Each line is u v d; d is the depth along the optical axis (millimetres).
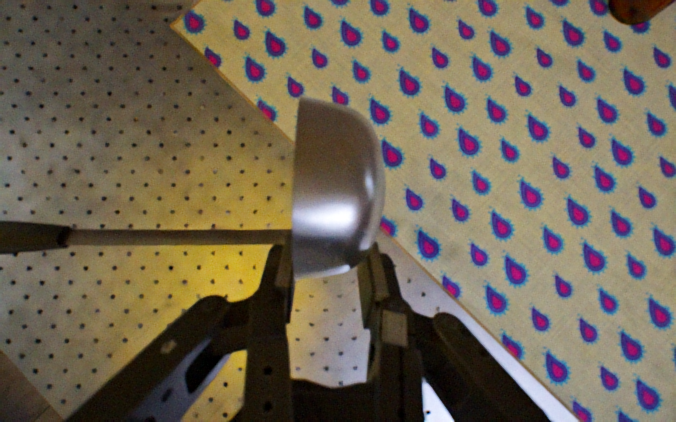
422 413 74
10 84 396
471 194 389
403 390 78
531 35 412
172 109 396
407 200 387
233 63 402
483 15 414
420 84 403
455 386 106
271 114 396
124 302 371
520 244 384
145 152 390
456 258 381
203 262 377
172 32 406
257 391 74
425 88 402
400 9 413
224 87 399
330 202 97
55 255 375
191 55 403
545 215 388
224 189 386
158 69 401
